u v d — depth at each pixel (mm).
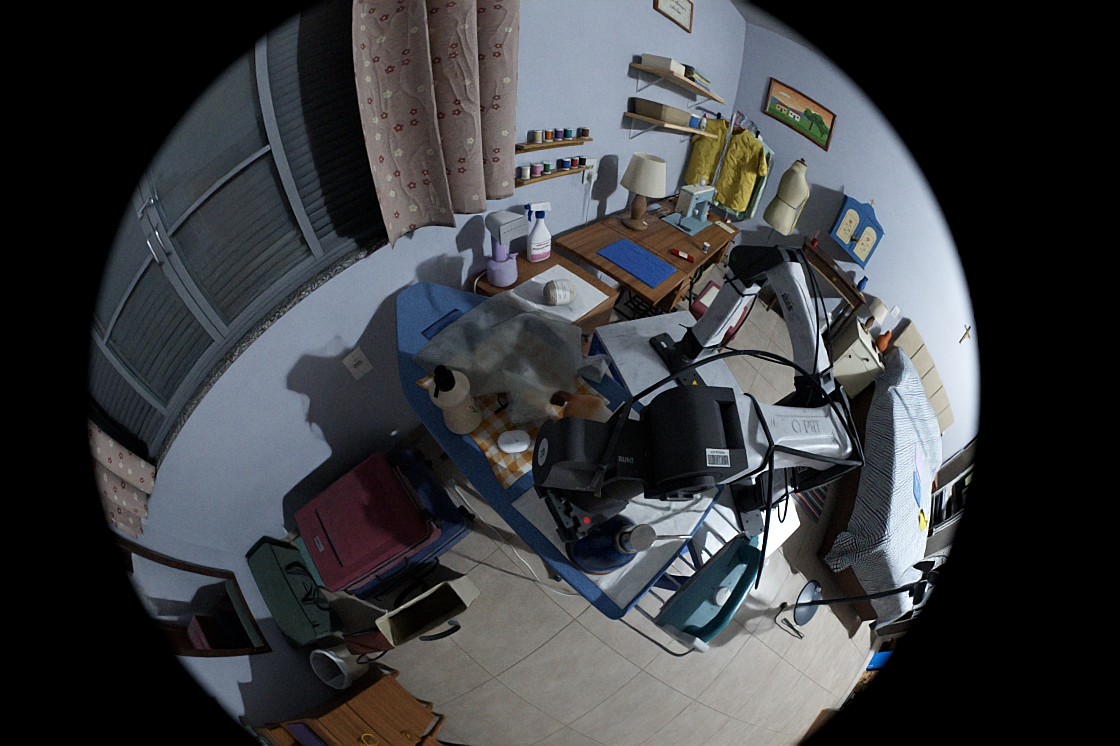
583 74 549
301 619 673
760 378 1673
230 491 630
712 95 666
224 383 482
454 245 856
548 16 282
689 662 827
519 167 774
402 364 635
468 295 745
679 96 820
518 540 1212
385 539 780
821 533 1072
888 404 900
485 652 921
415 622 922
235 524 696
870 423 1075
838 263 1289
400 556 816
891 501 534
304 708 298
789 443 174
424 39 188
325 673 588
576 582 422
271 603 665
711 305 521
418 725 478
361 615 948
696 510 477
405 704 570
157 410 306
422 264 821
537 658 912
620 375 718
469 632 972
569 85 574
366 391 994
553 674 862
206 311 357
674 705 676
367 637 752
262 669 314
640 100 704
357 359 859
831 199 993
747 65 607
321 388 814
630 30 380
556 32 352
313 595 879
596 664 884
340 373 846
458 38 229
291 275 533
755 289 418
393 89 295
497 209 860
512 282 962
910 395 753
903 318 816
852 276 1213
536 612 1038
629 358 738
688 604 359
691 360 663
